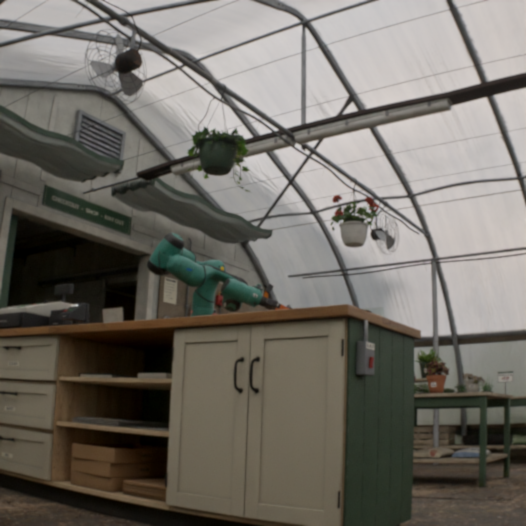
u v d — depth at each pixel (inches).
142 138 271.70
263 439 89.84
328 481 82.06
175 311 276.09
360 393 87.29
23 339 128.47
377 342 93.81
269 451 88.78
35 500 114.77
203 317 99.55
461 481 182.91
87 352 127.60
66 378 119.27
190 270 114.30
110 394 131.29
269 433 89.50
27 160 210.83
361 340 89.27
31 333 125.24
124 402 134.31
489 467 232.89
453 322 293.21
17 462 121.88
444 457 183.73
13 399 126.84
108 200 251.27
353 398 85.34
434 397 179.31
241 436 91.75
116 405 132.27
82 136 242.79
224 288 115.69
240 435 91.89
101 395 129.18
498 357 287.21
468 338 293.38
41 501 114.46
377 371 92.77
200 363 99.73
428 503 135.32
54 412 118.71
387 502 91.64
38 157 207.70
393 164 251.18
